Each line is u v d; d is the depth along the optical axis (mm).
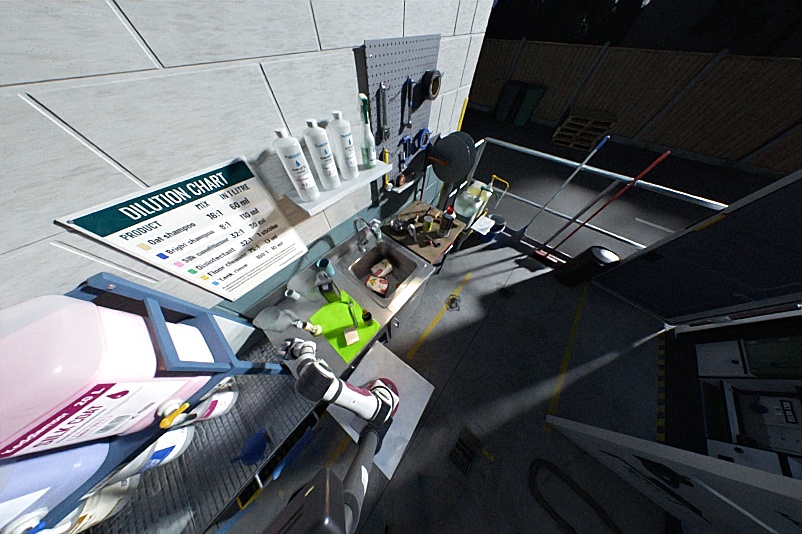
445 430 1378
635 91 5006
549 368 1620
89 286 471
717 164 4858
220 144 523
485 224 2034
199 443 838
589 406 1465
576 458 1294
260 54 485
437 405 1466
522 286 2102
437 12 797
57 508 437
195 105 452
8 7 274
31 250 397
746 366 1373
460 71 1133
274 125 592
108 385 383
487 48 6328
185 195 523
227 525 988
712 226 1304
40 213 381
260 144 592
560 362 1648
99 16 321
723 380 1460
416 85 908
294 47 526
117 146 404
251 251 763
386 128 888
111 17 329
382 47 686
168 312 664
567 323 1854
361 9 592
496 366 1628
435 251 1305
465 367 1623
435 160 1310
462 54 1061
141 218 485
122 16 336
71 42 317
